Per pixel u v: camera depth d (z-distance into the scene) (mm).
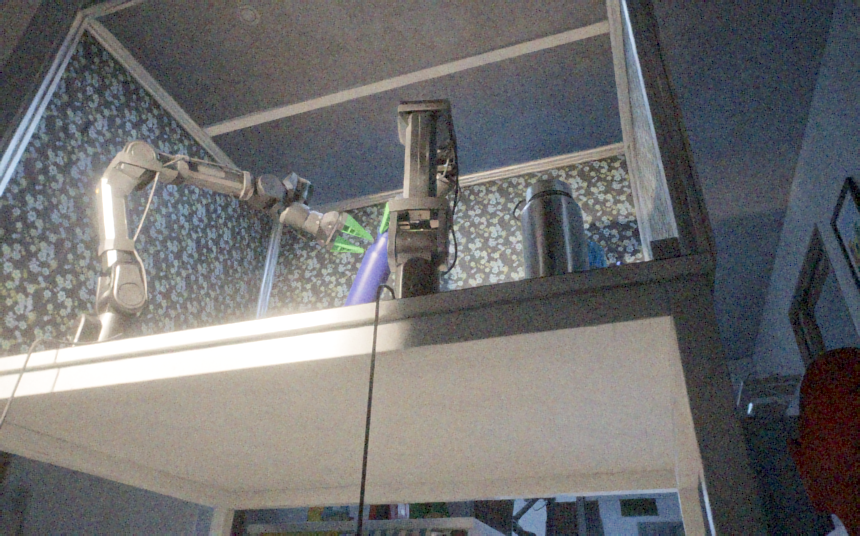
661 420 1062
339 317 753
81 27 1513
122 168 1079
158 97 1766
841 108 2193
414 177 902
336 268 2092
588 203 1878
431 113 960
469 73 2396
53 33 2274
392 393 969
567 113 2569
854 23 1980
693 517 1315
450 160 1313
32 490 2491
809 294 3264
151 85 1720
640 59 802
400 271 790
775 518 3133
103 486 2376
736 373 4744
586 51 2293
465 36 2247
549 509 4187
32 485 2505
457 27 2214
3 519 2360
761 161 2802
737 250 3450
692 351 598
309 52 2323
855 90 2052
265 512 5526
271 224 2264
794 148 2723
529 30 2218
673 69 2357
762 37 2224
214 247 1923
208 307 1850
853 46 2014
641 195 1794
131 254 1054
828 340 4462
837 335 4385
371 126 2661
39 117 1359
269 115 1852
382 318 736
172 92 2512
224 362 793
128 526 2243
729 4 2111
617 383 910
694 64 2334
